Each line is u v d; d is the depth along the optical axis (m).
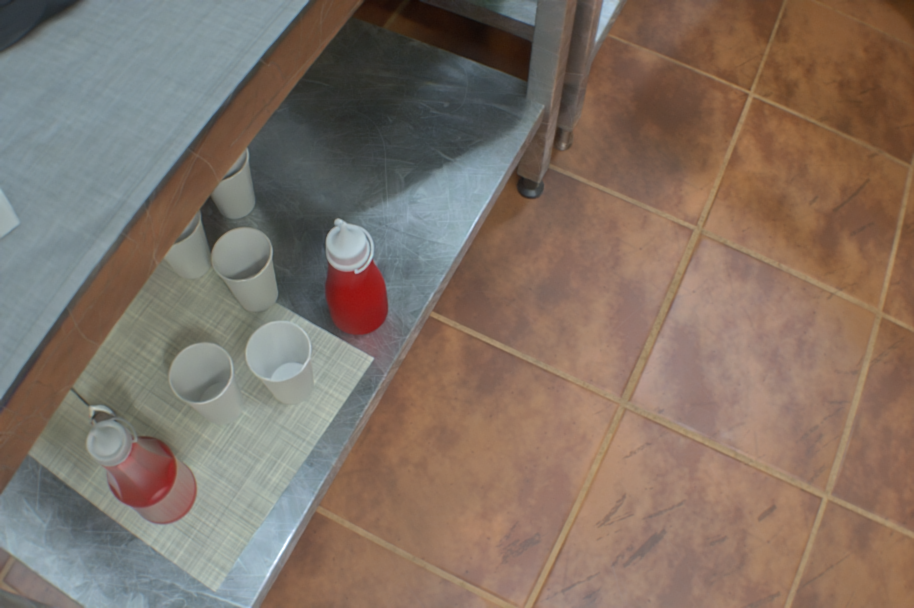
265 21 0.364
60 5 0.361
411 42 1.218
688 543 1.118
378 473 1.167
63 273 0.306
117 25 0.365
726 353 1.248
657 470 1.167
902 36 1.570
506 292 1.296
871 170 1.408
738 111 1.463
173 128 0.336
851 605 1.069
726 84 1.492
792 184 1.391
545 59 1.086
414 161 1.119
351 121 1.150
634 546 1.118
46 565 0.873
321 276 1.040
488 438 1.190
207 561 0.879
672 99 1.473
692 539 1.121
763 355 1.246
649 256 1.325
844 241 1.339
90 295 0.316
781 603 1.075
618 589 1.091
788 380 1.227
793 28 1.565
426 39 1.536
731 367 1.238
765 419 1.199
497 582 1.097
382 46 1.215
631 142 1.427
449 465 1.172
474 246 1.333
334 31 0.411
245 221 1.077
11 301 0.300
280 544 0.891
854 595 1.075
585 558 1.111
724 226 1.351
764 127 1.447
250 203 1.070
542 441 1.188
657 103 1.468
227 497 0.912
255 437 0.944
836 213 1.365
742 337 1.260
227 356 0.883
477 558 1.112
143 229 0.332
